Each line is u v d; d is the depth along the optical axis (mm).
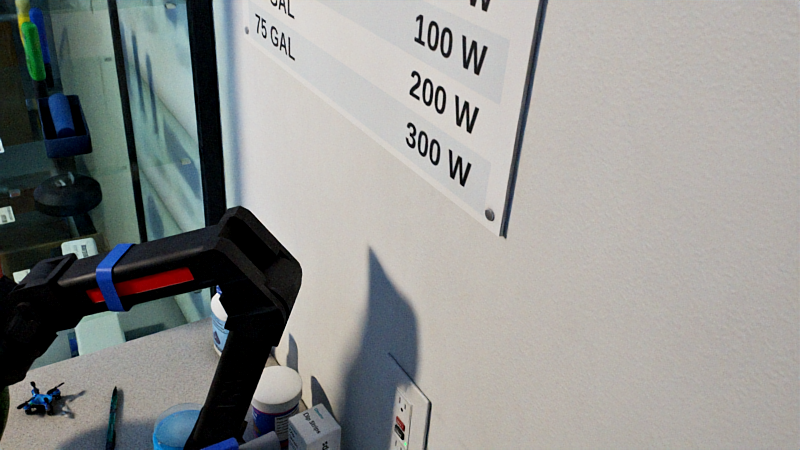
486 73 549
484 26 540
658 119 429
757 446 419
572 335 538
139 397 1105
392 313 789
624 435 514
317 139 862
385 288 791
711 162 405
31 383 1086
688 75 406
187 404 1098
